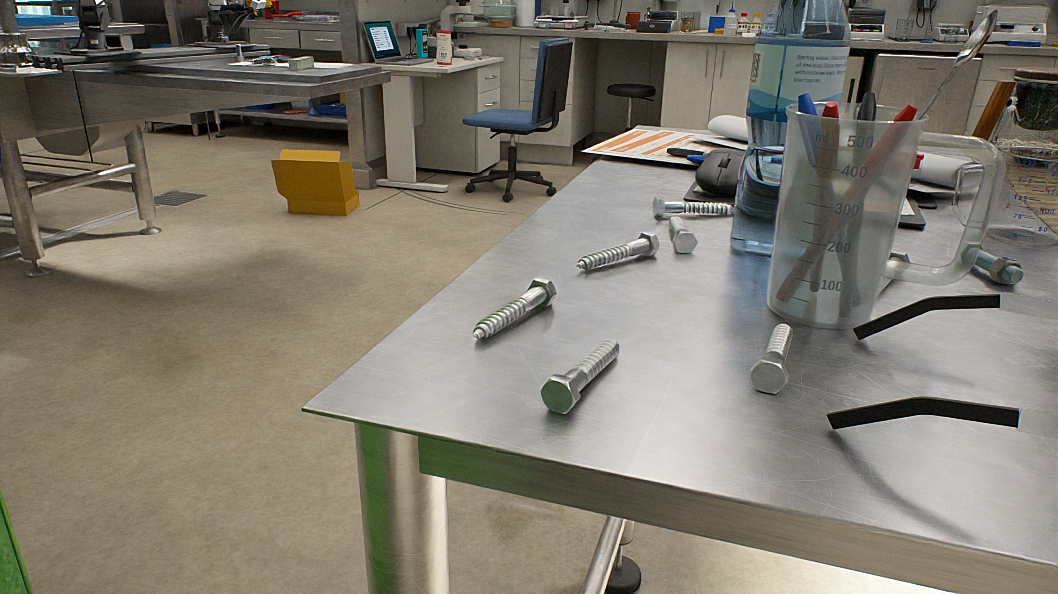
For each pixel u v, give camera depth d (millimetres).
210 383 2255
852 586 1529
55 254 3297
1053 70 922
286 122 6458
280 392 2214
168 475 1828
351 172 3868
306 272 3153
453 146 4802
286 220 3851
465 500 1762
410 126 4343
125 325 2626
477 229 3774
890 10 4783
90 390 2202
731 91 4628
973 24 4519
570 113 4999
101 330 2584
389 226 3791
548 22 4943
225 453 1919
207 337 2550
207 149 5482
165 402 2147
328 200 3926
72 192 4278
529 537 1647
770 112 562
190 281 3029
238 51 2821
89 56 2470
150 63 2685
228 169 4897
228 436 1992
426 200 4272
